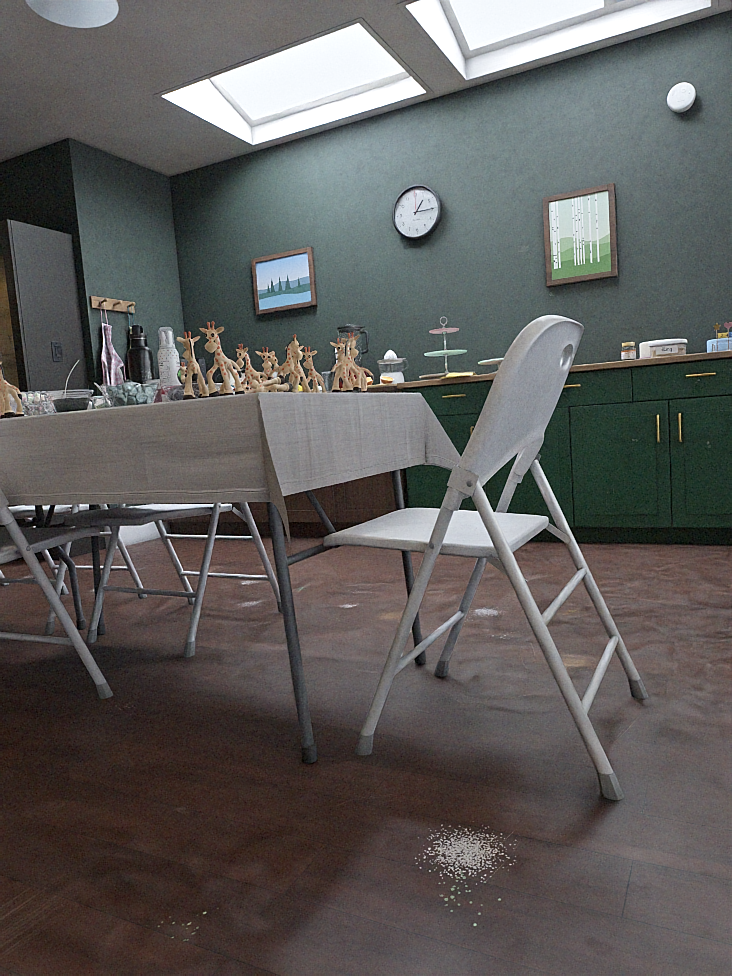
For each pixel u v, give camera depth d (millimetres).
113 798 1314
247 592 2884
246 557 3669
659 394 3134
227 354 4738
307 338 4439
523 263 3773
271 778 1345
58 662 2149
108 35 3050
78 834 1202
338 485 3976
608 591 2495
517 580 1222
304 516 4107
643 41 3386
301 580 3033
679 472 3136
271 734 1537
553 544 3415
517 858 1052
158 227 4676
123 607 2785
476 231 3867
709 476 3079
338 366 1811
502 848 1078
